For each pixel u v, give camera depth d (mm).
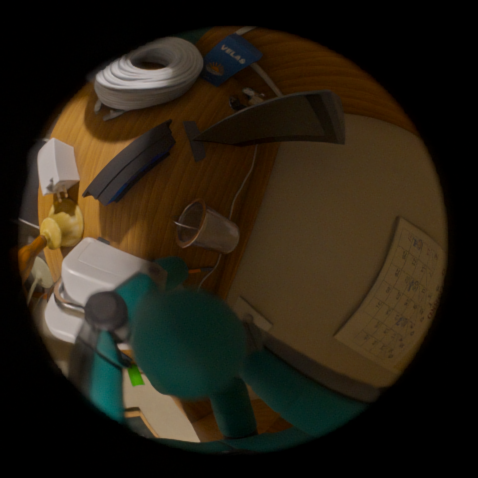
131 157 78
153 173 150
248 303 289
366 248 119
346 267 144
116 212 133
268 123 90
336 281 155
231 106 155
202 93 112
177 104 106
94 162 75
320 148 163
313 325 170
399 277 61
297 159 205
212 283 359
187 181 195
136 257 174
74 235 78
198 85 96
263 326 244
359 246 129
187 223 225
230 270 326
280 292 234
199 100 120
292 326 202
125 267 123
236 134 136
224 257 345
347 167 131
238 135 140
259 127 104
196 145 165
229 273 329
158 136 85
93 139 54
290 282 220
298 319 196
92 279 61
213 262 325
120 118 66
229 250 240
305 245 203
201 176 208
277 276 243
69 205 63
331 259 166
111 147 83
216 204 258
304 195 203
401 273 59
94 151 66
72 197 67
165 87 54
